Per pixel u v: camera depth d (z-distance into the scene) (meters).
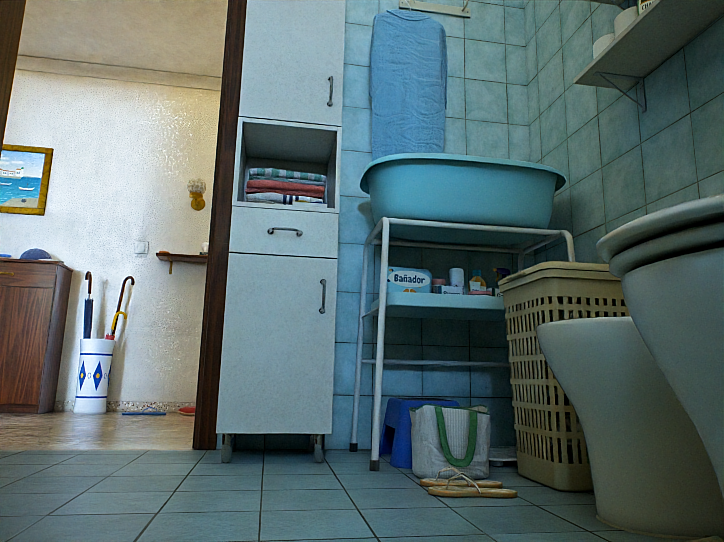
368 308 2.115
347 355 2.065
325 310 1.749
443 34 2.348
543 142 2.257
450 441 1.470
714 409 0.549
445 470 1.362
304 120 1.862
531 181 1.861
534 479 1.439
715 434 0.565
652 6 1.344
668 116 1.535
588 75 1.643
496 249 2.135
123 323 3.684
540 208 1.876
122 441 2.096
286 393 1.678
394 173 1.818
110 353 3.482
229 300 1.701
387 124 2.223
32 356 3.298
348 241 2.152
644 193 1.618
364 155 2.235
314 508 1.108
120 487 1.268
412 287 1.963
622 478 1.002
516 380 1.553
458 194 1.802
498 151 2.350
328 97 1.894
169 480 1.362
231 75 2.185
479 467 1.470
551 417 1.362
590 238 1.883
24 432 2.323
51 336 3.397
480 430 1.491
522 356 1.518
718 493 0.958
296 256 1.777
